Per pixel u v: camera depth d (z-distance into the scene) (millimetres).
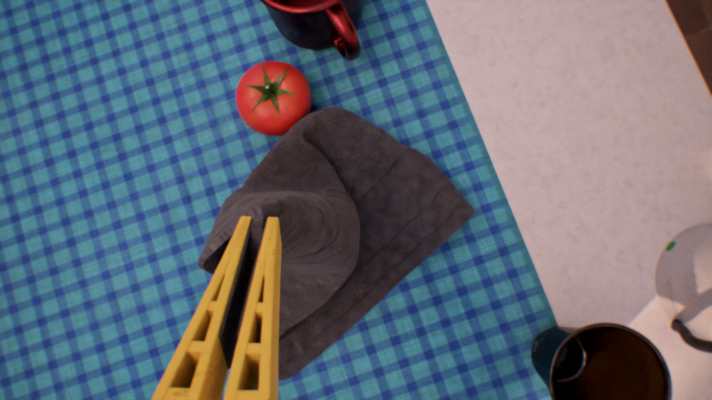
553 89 409
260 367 142
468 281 393
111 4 444
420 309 393
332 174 390
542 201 398
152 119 428
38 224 424
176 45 435
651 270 386
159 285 410
